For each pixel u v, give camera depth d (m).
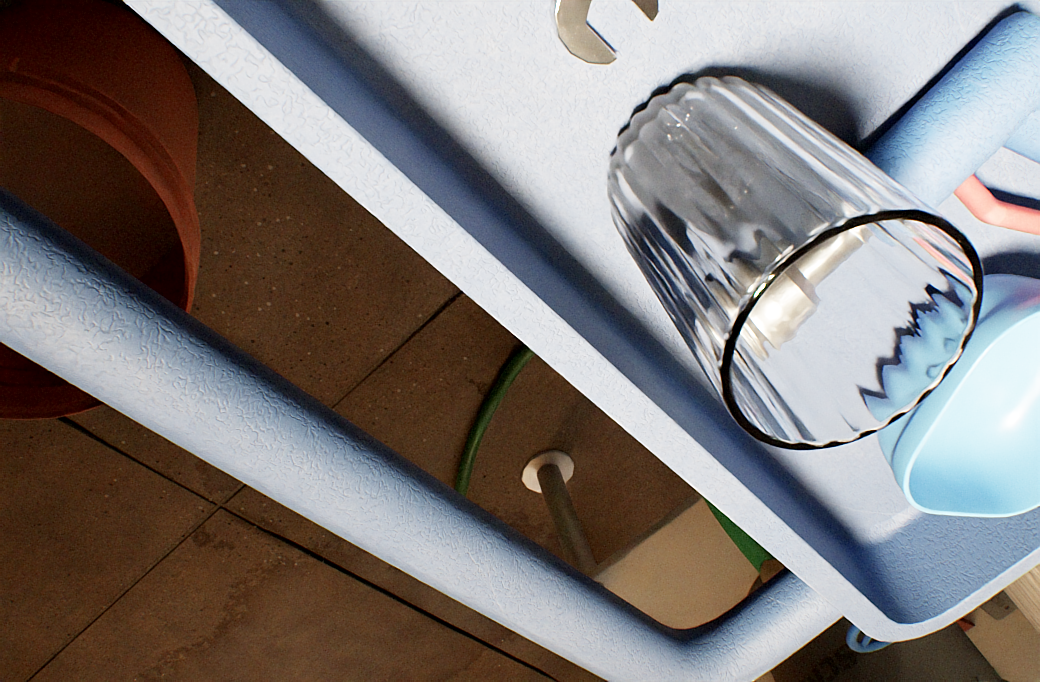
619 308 0.302
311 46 0.214
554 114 0.256
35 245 0.199
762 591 0.379
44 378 0.786
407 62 0.237
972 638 1.636
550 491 1.389
